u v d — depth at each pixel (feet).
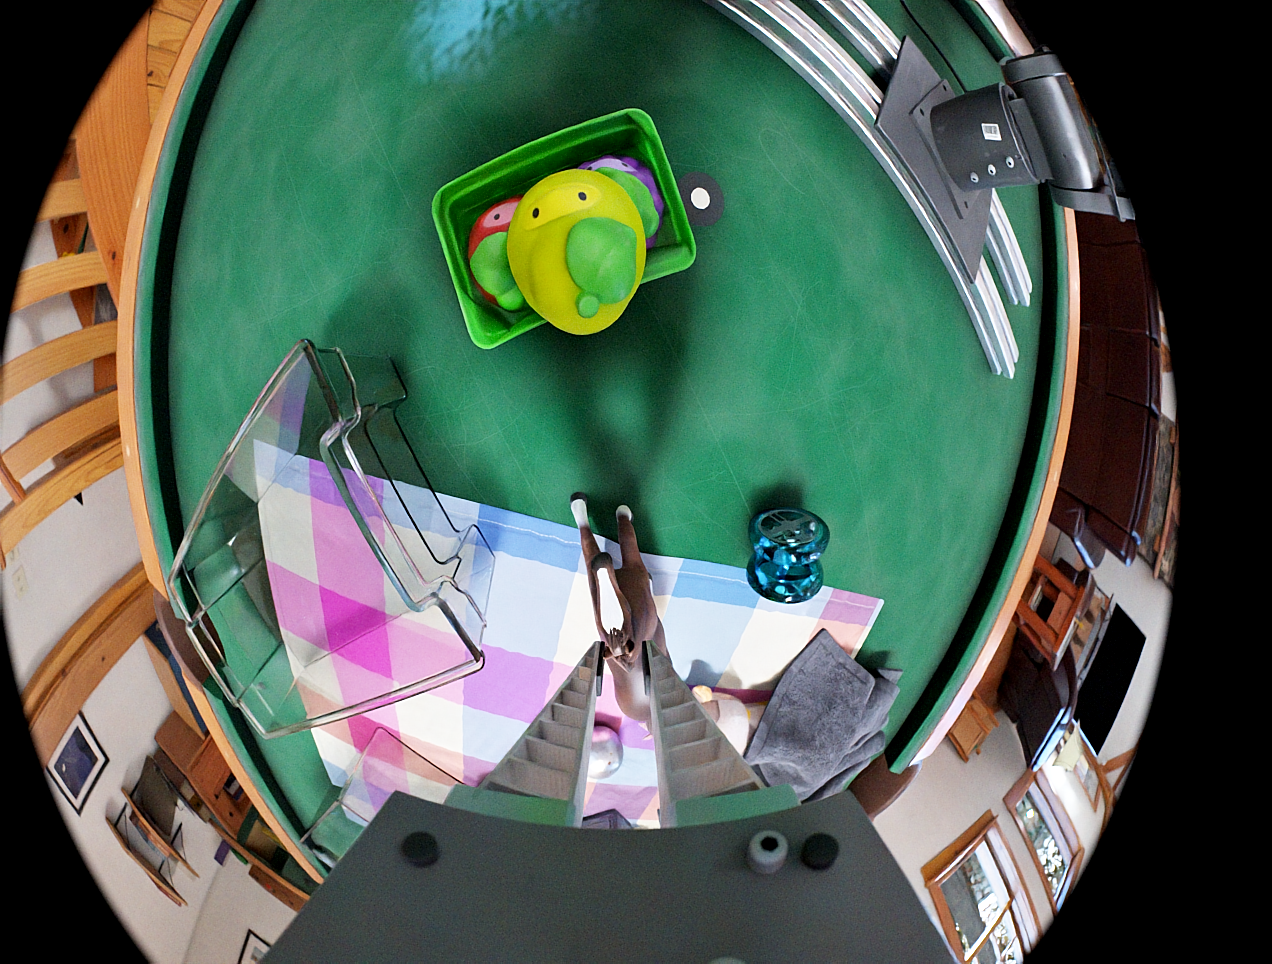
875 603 0.886
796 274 0.638
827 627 0.902
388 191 0.585
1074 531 2.466
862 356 0.682
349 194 0.578
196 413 0.705
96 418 1.122
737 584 0.848
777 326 0.673
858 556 0.837
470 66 0.503
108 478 2.304
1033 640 3.531
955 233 0.459
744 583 0.847
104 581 2.127
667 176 0.464
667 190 0.483
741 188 0.590
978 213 0.424
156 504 0.655
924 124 0.371
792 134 0.539
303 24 0.368
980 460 0.749
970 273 0.483
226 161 0.481
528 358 0.700
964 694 0.908
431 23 0.449
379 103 0.512
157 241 0.414
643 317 0.676
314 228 0.593
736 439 0.745
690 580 0.842
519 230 0.365
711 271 0.646
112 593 2.259
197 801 2.977
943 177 0.413
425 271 0.643
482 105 0.537
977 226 0.438
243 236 0.570
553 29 0.478
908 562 0.850
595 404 0.727
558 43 0.492
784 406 0.723
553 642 0.895
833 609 0.883
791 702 0.887
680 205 0.475
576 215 0.335
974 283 0.490
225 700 0.993
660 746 0.296
